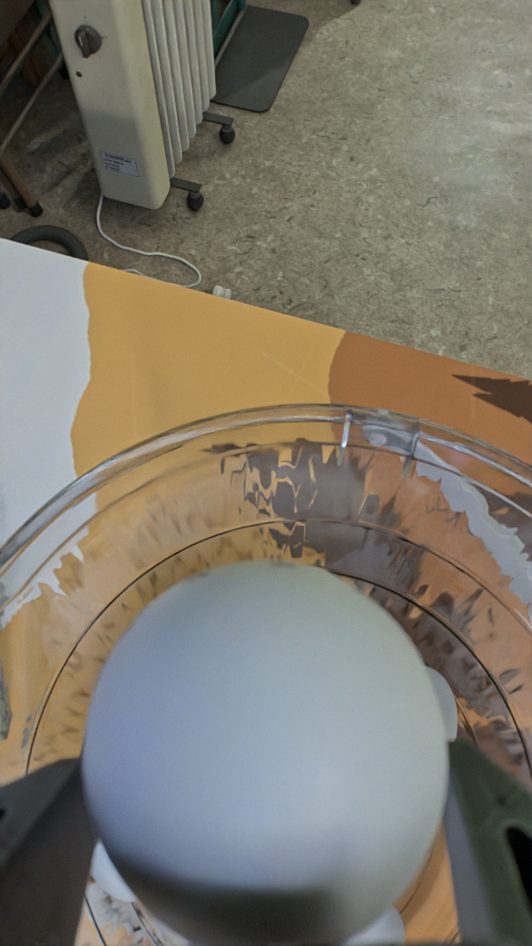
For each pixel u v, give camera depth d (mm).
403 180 1711
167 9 1341
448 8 1943
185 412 624
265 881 81
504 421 615
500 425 613
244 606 101
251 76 1847
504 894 96
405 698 97
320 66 1866
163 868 86
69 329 659
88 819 123
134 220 1679
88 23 1211
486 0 1953
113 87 1312
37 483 600
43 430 619
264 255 1632
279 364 641
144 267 1626
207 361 643
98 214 1657
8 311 668
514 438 608
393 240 1642
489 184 1701
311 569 120
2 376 641
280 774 82
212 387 633
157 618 108
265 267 1619
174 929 92
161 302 669
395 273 1606
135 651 104
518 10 1935
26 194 1632
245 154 1752
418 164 1730
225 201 1696
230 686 89
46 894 103
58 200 1707
